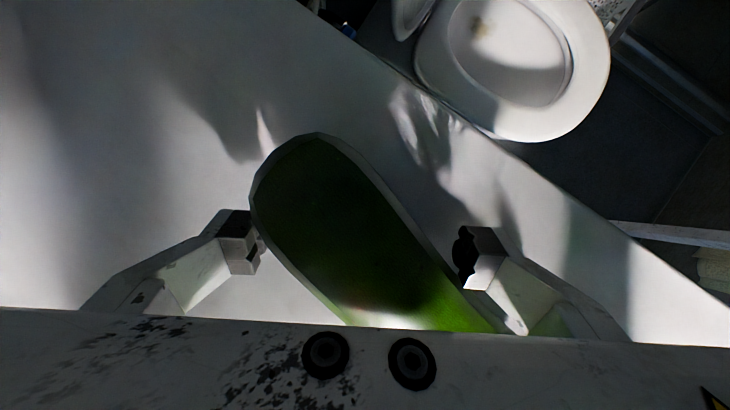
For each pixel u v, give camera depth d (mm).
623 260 127
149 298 57
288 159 66
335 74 118
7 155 114
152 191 117
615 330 59
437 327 80
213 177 118
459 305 84
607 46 544
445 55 531
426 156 121
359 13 499
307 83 118
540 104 633
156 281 61
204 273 77
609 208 1016
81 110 114
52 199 116
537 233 125
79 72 114
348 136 119
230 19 115
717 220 849
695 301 129
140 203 117
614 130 1002
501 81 733
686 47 969
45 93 114
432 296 79
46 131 114
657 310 129
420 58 529
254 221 73
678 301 129
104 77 114
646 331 129
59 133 115
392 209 76
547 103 617
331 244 68
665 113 1007
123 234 118
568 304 64
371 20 545
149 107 115
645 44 933
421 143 121
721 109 961
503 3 606
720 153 952
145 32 114
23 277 117
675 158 1017
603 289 127
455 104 540
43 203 116
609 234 126
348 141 119
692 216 915
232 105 117
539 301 72
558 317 62
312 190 65
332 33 117
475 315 87
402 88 119
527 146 993
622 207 1018
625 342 50
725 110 959
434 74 532
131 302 56
